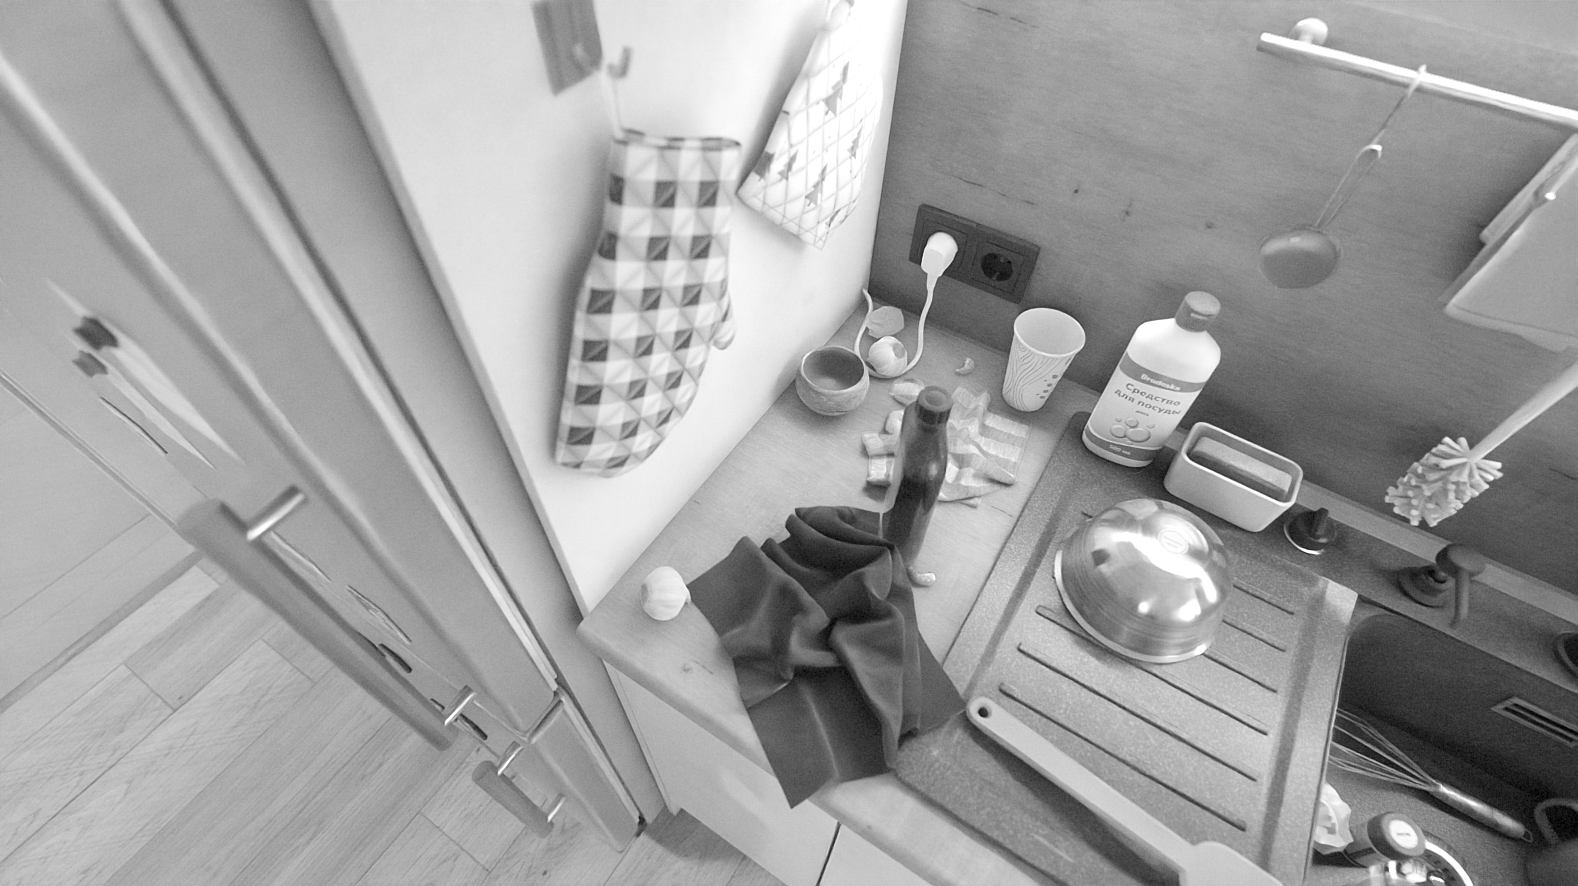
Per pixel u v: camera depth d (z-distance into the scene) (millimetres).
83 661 1605
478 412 514
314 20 320
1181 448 819
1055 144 759
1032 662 723
